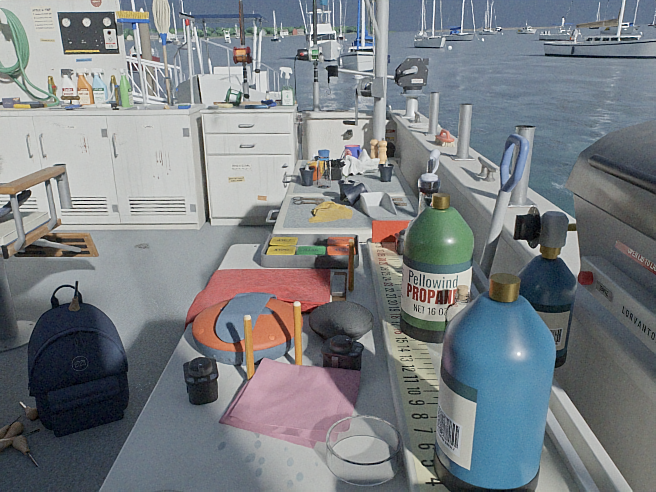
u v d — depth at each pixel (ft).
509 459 1.578
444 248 2.406
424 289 2.491
